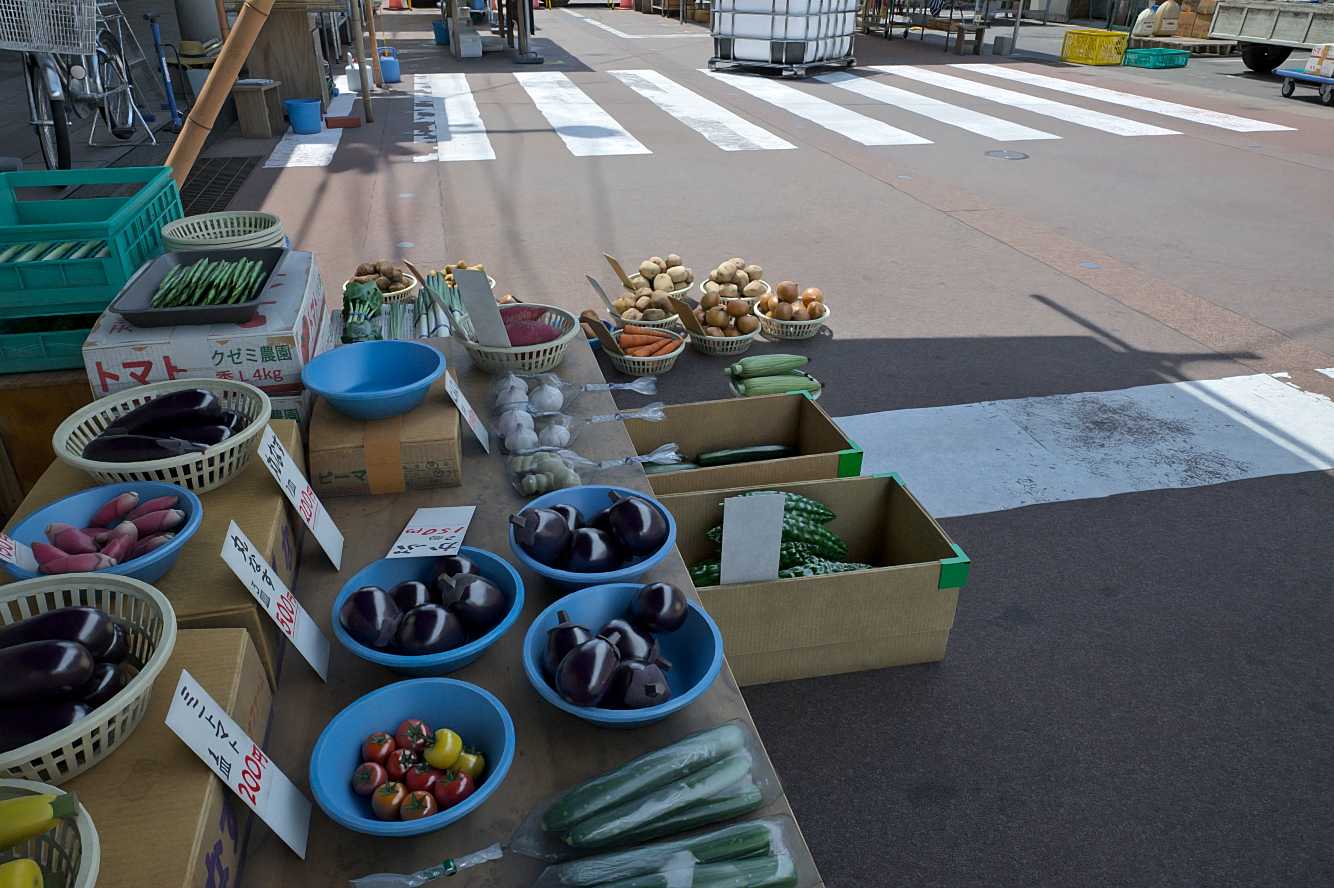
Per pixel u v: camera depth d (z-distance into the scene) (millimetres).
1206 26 10836
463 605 994
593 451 1437
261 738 877
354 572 1156
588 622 1026
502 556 1188
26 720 698
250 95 5530
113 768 728
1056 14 15280
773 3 8199
